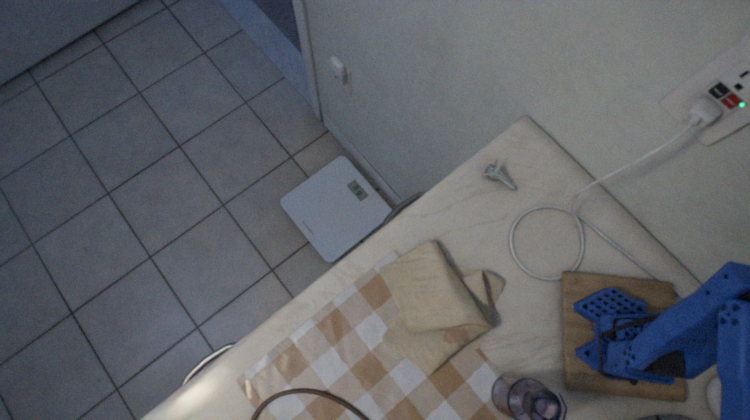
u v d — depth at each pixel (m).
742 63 0.342
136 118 1.553
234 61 1.640
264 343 0.503
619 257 0.546
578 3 0.436
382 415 0.481
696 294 0.324
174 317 1.334
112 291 1.354
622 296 0.502
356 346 0.504
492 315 0.520
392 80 0.900
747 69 0.342
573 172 0.583
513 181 0.576
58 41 1.602
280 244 1.416
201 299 1.354
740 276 0.291
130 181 1.474
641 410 0.489
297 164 1.509
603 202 0.570
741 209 0.430
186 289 1.362
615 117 0.490
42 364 1.280
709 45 0.359
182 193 1.465
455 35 0.634
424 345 0.501
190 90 1.595
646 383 0.486
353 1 0.820
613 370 0.410
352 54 0.983
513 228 0.551
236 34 1.681
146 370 1.283
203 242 1.412
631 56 0.425
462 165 0.585
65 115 1.551
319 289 0.525
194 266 1.386
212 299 1.354
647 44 0.404
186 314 1.338
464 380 0.494
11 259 1.379
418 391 0.490
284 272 1.387
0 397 1.247
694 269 0.536
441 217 0.558
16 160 1.490
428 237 0.549
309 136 1.545
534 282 0.534
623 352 0.399
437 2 0.619
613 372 0.411
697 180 0.452
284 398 0.484
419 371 0.497
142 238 1.412
